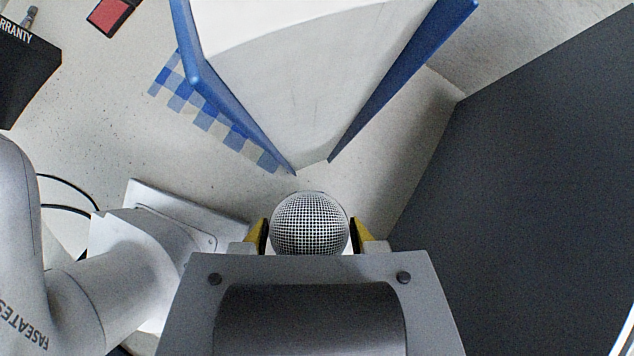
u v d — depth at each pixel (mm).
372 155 320
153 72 320
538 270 90
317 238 142
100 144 318
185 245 264
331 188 319
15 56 206
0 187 52
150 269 213
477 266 138
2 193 53
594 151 77
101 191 316
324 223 145
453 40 253
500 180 159
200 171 318
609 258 50
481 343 97
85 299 121
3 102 248
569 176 93
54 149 317
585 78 92
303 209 148
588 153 82
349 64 55
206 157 318
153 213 291
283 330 65
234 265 107
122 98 319
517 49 194
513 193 138
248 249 128
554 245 86
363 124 116
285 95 61
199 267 105
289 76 51
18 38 189
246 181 318
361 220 318
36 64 264
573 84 104
